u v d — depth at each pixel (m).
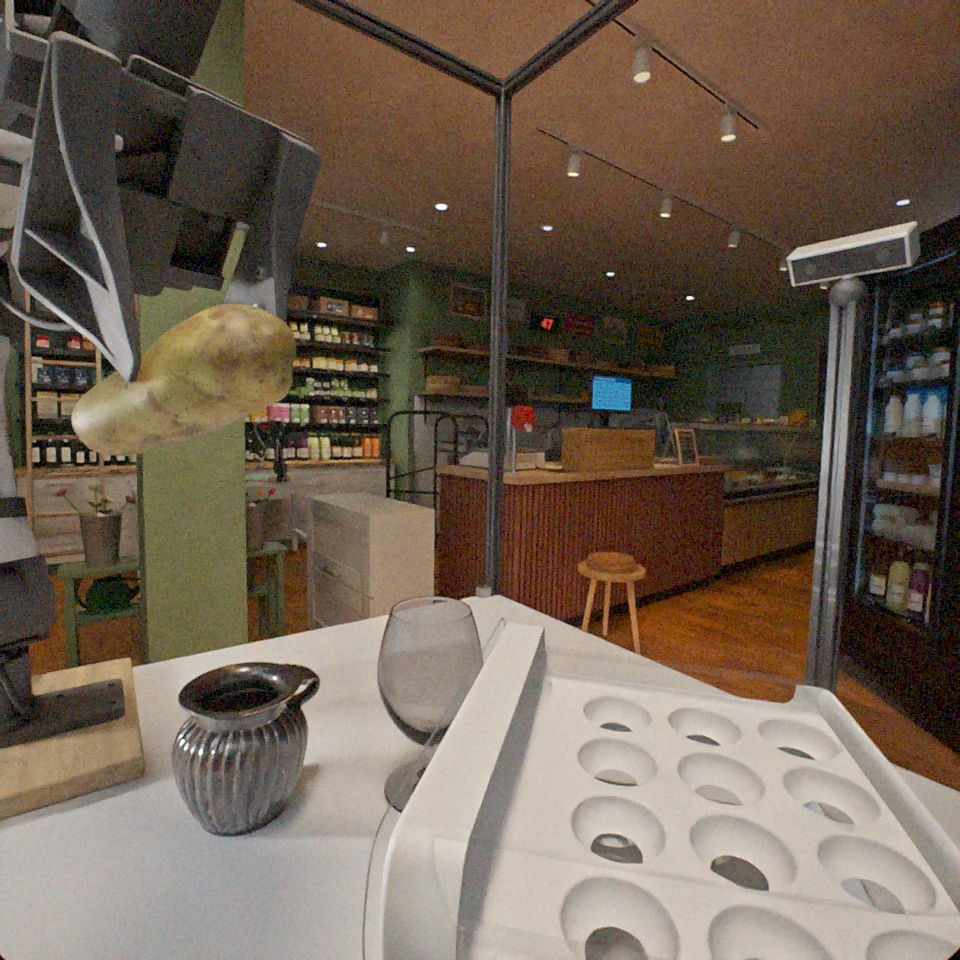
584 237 4.458
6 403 3.872
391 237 4.561
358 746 0.469
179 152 0.234
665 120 2.710
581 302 6.610
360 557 2.459
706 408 7.365
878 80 2.327
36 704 0.470
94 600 2.296
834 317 0.440
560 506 2.894
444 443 5.385
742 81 2.380
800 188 3.420
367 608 2.407
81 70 0.186
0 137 0.319
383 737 0.484
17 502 0.430
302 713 0.402
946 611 1.928
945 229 1.964
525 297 6.055
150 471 1.874
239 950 0.281
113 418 0.214
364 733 0.490
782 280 5.531
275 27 2.114
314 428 5.293
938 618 1.971
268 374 0.219
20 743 0.428
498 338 0.864
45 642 2.697
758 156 3.037
